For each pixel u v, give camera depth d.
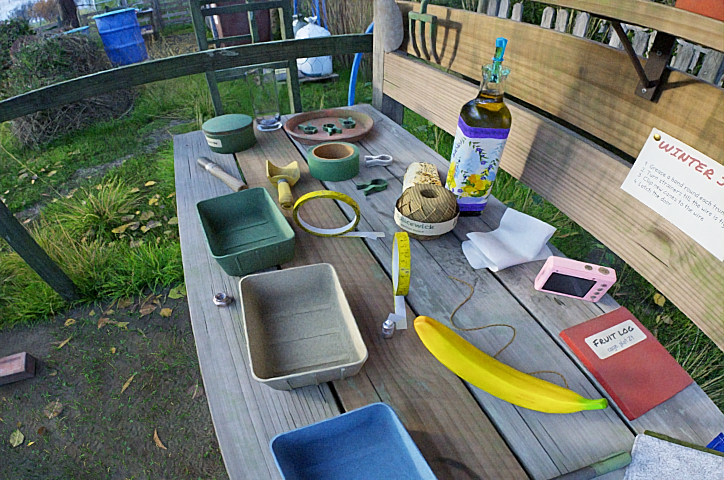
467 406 0.349
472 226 0.562
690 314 0.347
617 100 0.351
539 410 0.322
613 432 0.314
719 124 0.256
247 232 0.553
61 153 2.386
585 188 0.445
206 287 0.475
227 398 0.358
